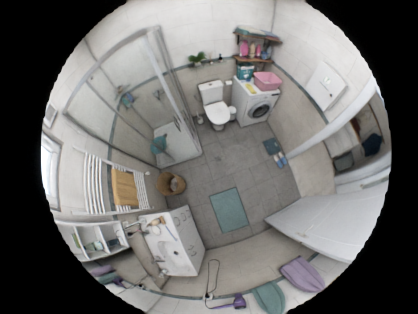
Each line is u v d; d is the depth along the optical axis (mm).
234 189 1720
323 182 1593
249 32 637
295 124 1354
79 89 175
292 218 1039
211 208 1642
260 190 1695
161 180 1524
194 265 694
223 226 1518
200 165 1894
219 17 542
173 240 781
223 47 1005
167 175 1613
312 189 1586
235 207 1619
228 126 2127
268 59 1127
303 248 548
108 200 573
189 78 1368
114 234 435
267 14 420
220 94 1666
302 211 1054
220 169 1855
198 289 417
